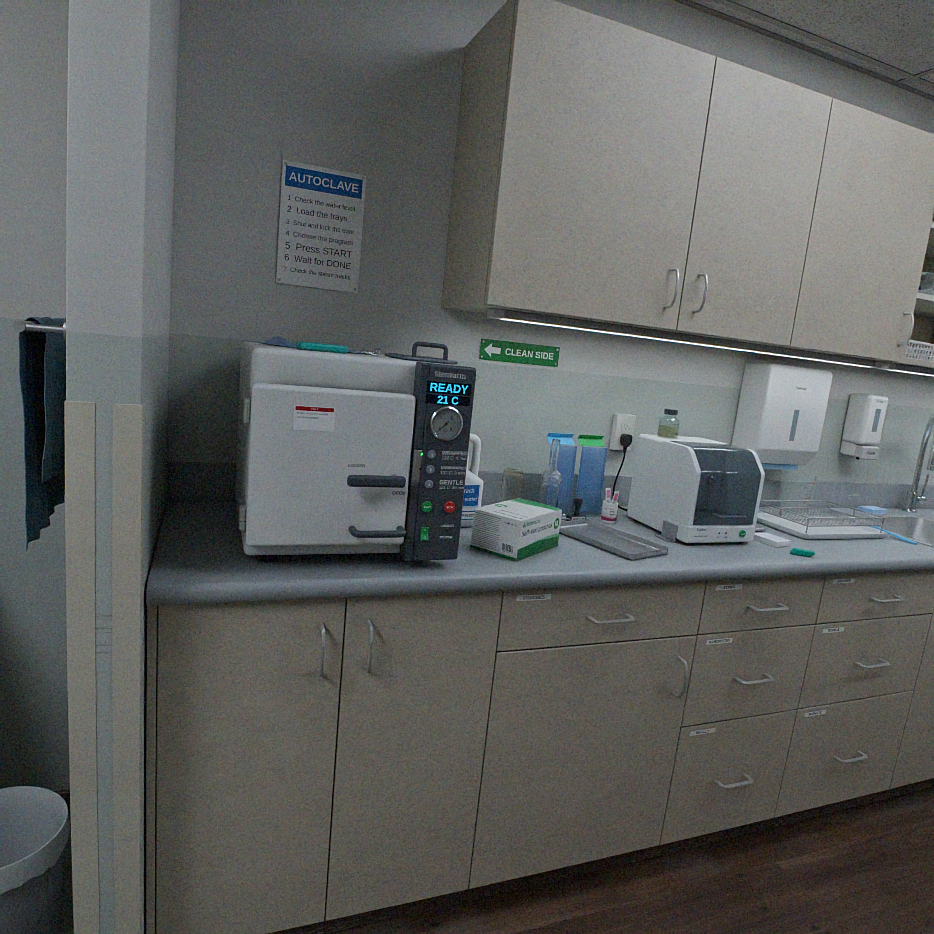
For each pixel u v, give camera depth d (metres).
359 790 1.369
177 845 1.248
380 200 1.719
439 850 1.476
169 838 1.239
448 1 1.680
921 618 1.959
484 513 1.503
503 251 1.521
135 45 0.888
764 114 1.706
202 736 1.223
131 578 1.023
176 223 1.558
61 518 1.594
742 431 2.261
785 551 1.799
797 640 1.773
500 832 1.530
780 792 1.879
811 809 2.069
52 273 1.487
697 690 1.671
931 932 1.663
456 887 1.515
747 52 2.030
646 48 1.549
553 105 1.494
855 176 1.859
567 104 1.506
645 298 1.685
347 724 1.328
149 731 1.185
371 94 1.659
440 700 1.397
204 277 1.604
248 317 1.659
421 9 1.661
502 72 1.484
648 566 1.532
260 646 1.230
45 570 1.604
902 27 1.910
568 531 1.720
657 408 2.173
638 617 1.551
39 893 1.249
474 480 1.689
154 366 1.192
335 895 1.400
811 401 2.242
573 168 1.543
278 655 1.246
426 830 1.452
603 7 1.833
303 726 1.294
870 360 2.121
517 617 1.426
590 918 1.616
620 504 2.171
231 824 1.280
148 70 0.900
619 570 1.483
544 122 1.495
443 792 1.448
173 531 1.425
